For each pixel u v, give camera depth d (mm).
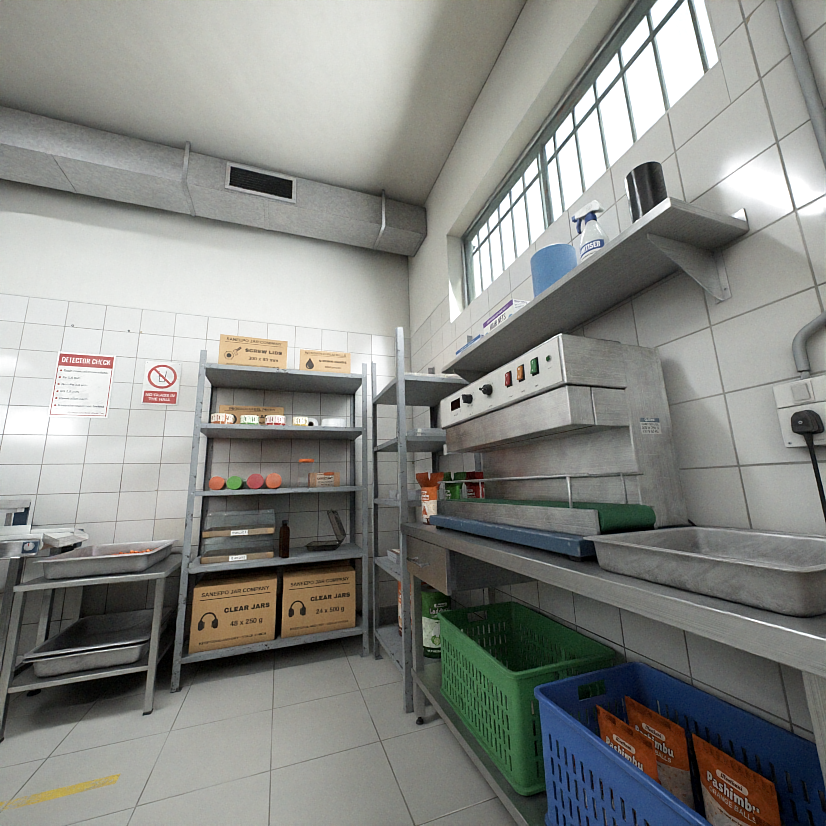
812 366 751
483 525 1108
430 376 2094
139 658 1741
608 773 690
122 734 1530
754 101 864
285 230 2793
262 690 1834
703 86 973
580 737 756
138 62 1949
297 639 2068
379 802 1160
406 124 2329
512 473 1386
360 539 2723
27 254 2377
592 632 1246
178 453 2440
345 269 3115
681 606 516
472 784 1218
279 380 2483
